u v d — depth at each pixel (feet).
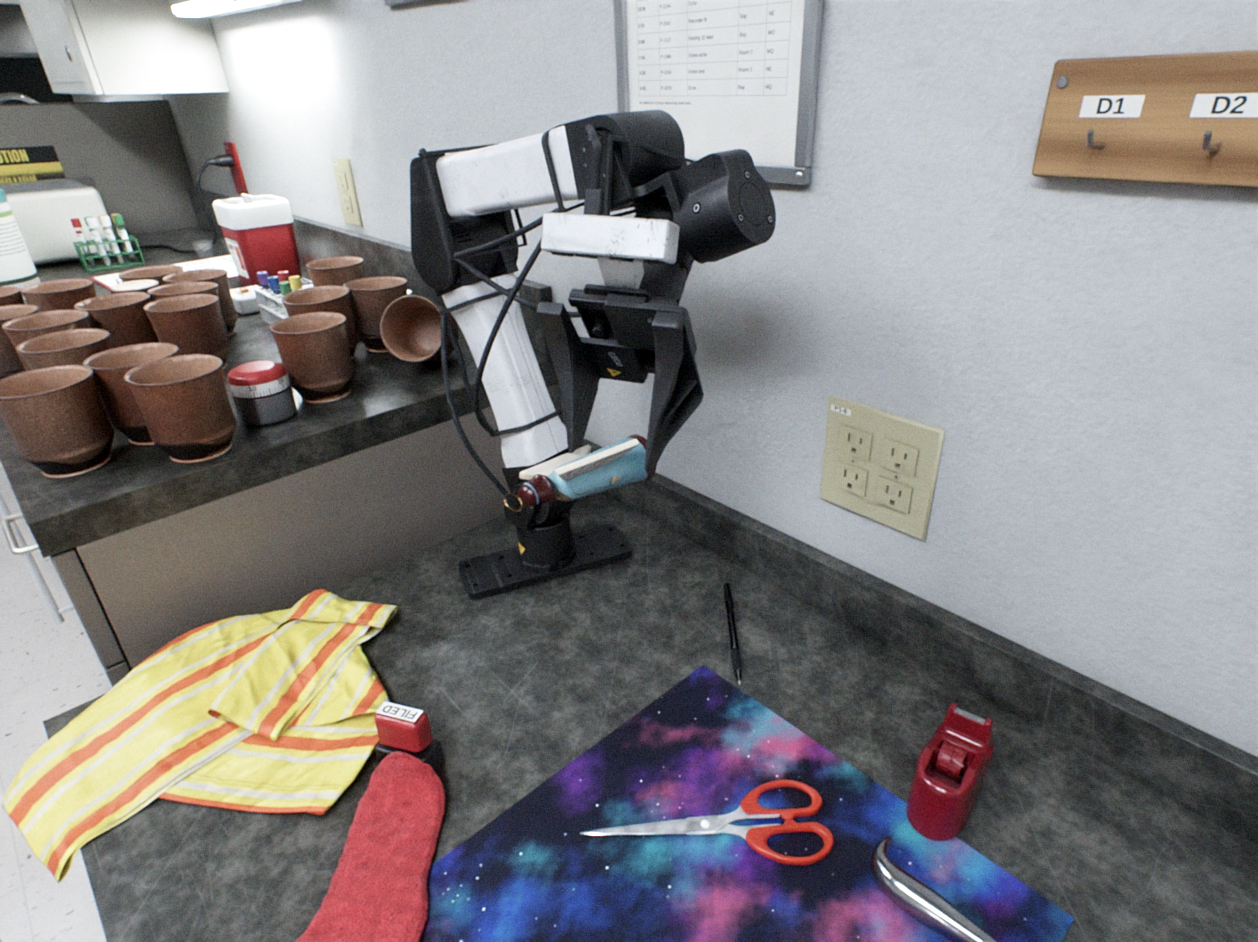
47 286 3.663
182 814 1.985
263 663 2.345
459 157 2.252
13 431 2.396
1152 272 1.633
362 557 3.053
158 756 2.101
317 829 1.929
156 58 4.960
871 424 2.271
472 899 1.747
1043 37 1.636
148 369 2.554
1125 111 1.538
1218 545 1.720
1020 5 1.647
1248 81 1.394
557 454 2.719
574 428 1.884
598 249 1.617
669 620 2.607
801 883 1.756
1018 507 2.035
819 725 2.174
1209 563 1.745
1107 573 1.922
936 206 1.923
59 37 5.002
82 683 5.900
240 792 2.027
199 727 2.191
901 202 1.986
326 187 4.658
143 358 2.766
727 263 2.494
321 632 2.527
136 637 2.557
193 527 2.566
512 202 2.189
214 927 1.720
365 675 2.337
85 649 6.253
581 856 1.832
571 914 1.708
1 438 2.793
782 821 1.899
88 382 2.456
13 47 7.298
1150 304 1.655
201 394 2.466
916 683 2.310
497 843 1.870
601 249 1.615
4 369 3.157
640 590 2.763
